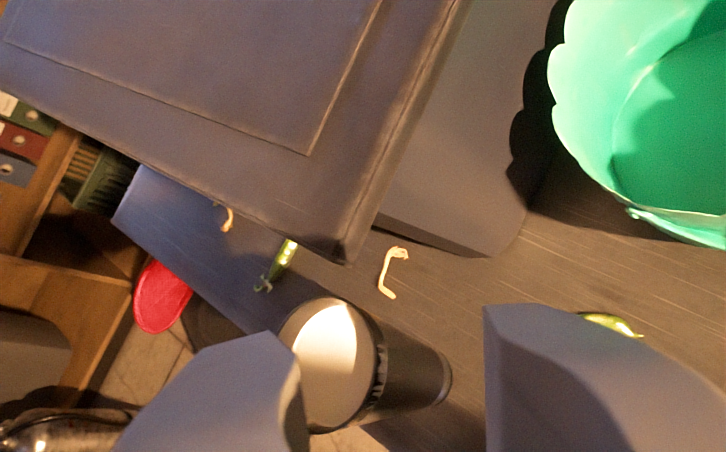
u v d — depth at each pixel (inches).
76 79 16.85
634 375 3.34
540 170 18.18
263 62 12.38
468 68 12.78
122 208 30.86
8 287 89.57
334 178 10.55
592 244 17.33
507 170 16.25
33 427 63.47
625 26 15.84
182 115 13.59
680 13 16.18
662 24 16.30
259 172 11.66
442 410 18.41
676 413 2.94
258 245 24.75
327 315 15.30
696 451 2.67
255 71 12.44
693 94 16.79
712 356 14.97
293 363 4.04
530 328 4.33
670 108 17.03
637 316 16.15
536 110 16.37
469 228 15.98
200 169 12.69
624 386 3.23
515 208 17.66
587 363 3.55
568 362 3.58
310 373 15.08
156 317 58.16
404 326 19.95
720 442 2.71
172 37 14.55
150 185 30.09
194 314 67.96
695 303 15.49
